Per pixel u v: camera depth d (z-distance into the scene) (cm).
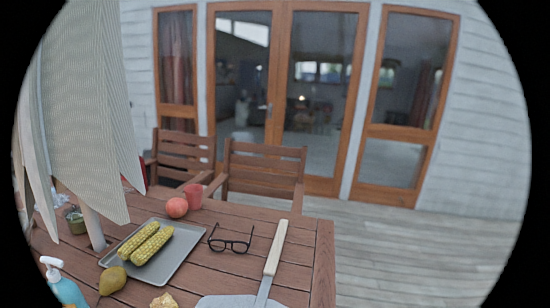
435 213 236.7
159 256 66.1
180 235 76.5
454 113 202.6
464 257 168.1
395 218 225.2
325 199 256.4
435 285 141.6
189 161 159.6
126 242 63.9
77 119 45.4
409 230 205.5
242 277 62.5
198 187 95.2
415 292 136.9
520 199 206.4
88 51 43.0
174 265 63.4
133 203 93.0
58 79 41.3
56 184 66.0
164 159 165.8
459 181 220.7
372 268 158.8
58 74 41.0
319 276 63.7
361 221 217.8
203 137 153.6
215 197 244.9
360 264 162.6
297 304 54.5
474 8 166.9
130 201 94.3
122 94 59.2
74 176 47.7
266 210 95.9
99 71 45.5
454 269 155.2
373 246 182.7
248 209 95.7
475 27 173.0
